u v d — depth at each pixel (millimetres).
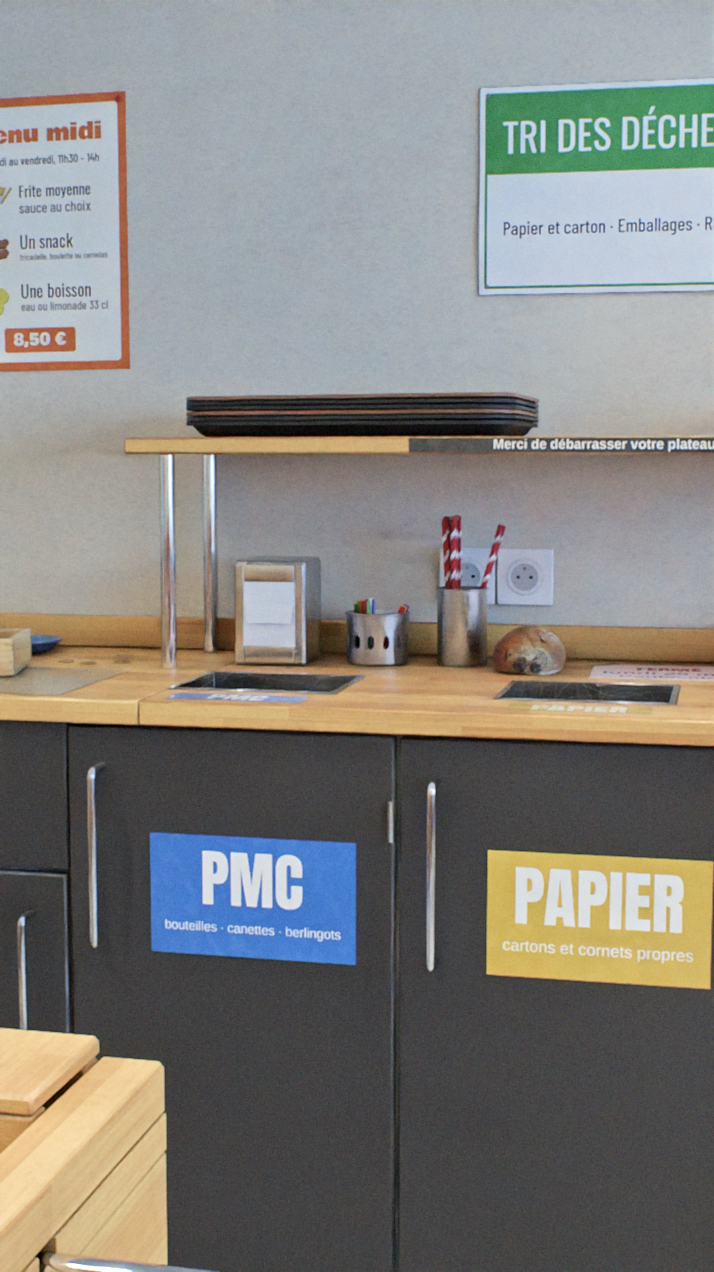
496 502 2495
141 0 2535
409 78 2458
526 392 2468
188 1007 2095
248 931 2066
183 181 2550
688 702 2046
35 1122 889
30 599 2676
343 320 2518
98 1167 880
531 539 2489
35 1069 934
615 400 2441
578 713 1957
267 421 2229
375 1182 2064
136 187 2567
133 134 2559
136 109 2554
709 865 1932
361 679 2266
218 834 2062
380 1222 2068
